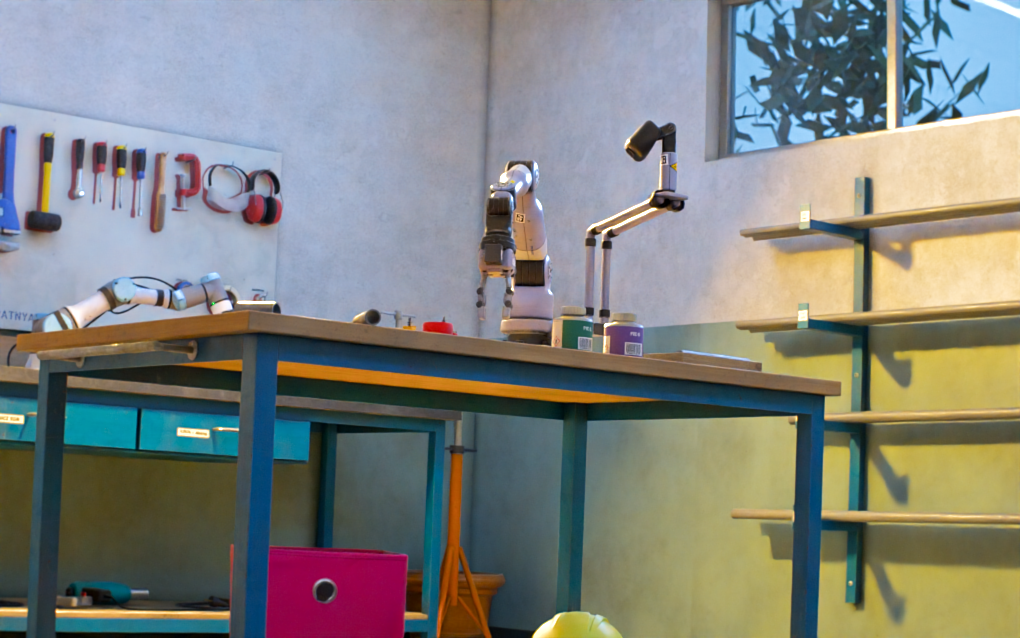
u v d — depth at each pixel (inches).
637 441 252.77
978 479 210.16
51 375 130.95
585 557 258.09
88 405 206.81
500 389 151.62
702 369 134.68
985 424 210.23
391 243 270.66
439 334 118.91
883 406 221.77
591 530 257.75
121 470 239.51
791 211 235.97
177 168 246.75
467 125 281.37
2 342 225.16
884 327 222.86
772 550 232.65
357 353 115.47
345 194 265.73
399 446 269.51
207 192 249.63
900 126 228.49
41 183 233.30
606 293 149.55
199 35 250.98
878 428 222.00
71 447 206.07
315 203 262.22
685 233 249.84
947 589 211.75
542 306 152.16
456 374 120.55
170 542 243.65
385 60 271.78
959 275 215.12
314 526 258.94
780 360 234.93
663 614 245.72
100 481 237.38
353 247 266.14
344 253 265.05
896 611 216.97
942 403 215.18
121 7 243.15
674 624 244.02
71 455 234.86
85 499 235.78
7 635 227.23
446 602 248.62
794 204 235.70
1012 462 206.84
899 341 220.92
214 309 226.10
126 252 240.97
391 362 117.16
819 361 230.07
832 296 229.51
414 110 274.83
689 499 244.38
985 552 208.31
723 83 250.93
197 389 215.65
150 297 227.13
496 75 283.23
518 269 152.77
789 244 235.70
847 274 228.04
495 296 278.24
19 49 232.96
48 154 232.25
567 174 268.85
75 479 235.02
